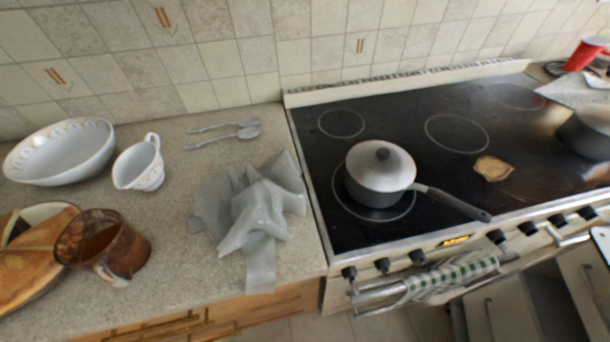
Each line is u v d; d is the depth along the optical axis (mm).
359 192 526
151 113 771
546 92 833
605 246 518
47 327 412
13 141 733
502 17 799
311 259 478
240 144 702
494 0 748
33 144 618
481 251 754
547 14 829
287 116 794
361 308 1206
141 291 446
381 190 483
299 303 859
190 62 680
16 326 414
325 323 1167
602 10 869
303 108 811
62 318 420
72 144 672
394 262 604
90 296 442
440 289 656
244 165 648
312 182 604
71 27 561
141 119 779
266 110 810
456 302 1114
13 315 425
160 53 646
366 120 762
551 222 613
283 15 644
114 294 444
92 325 412
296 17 655
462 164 632
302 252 488
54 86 647
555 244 664
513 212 542
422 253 548
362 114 782
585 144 621
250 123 762
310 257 481
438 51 842
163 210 560
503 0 754
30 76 618
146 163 621
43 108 683
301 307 973
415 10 715
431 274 609
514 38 874
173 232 523
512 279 773
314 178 612
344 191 584
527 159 639
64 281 461
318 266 469
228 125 761
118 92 699
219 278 458
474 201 557
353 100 836
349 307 1078
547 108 782
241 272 465
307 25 677
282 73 770
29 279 410
